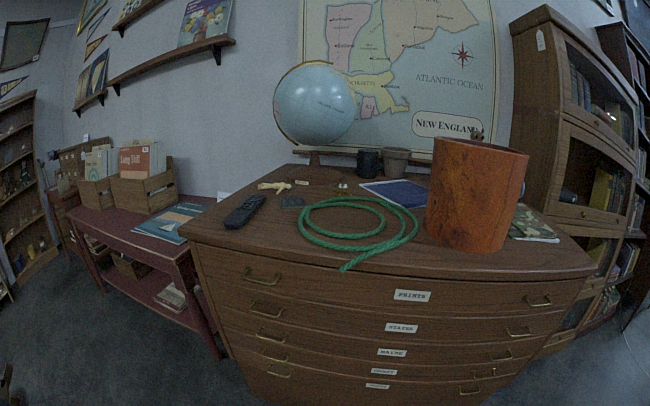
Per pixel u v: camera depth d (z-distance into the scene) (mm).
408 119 786
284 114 601
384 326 394
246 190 630
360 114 822
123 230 753
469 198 316
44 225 1290
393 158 734
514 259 309
